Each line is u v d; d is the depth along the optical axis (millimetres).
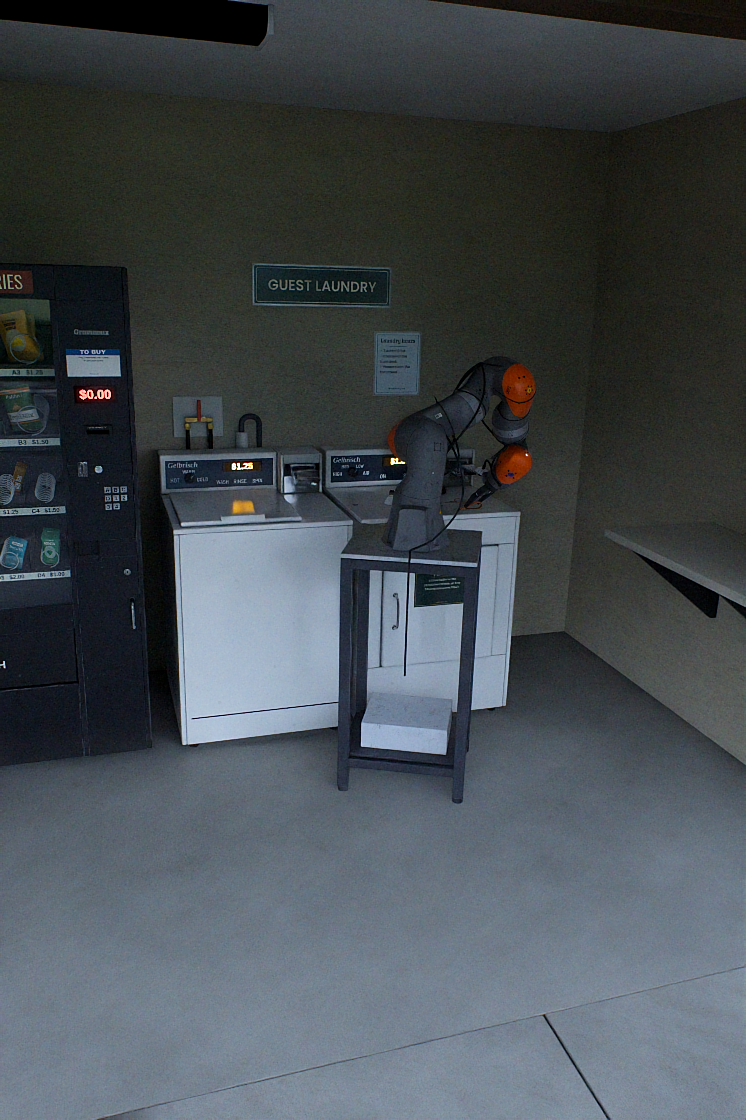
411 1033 2266
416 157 3982
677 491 3907
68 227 3651
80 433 3064
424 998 2378
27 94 3476
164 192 3720
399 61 2975
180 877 2831
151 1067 2148
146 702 3416
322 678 3667
